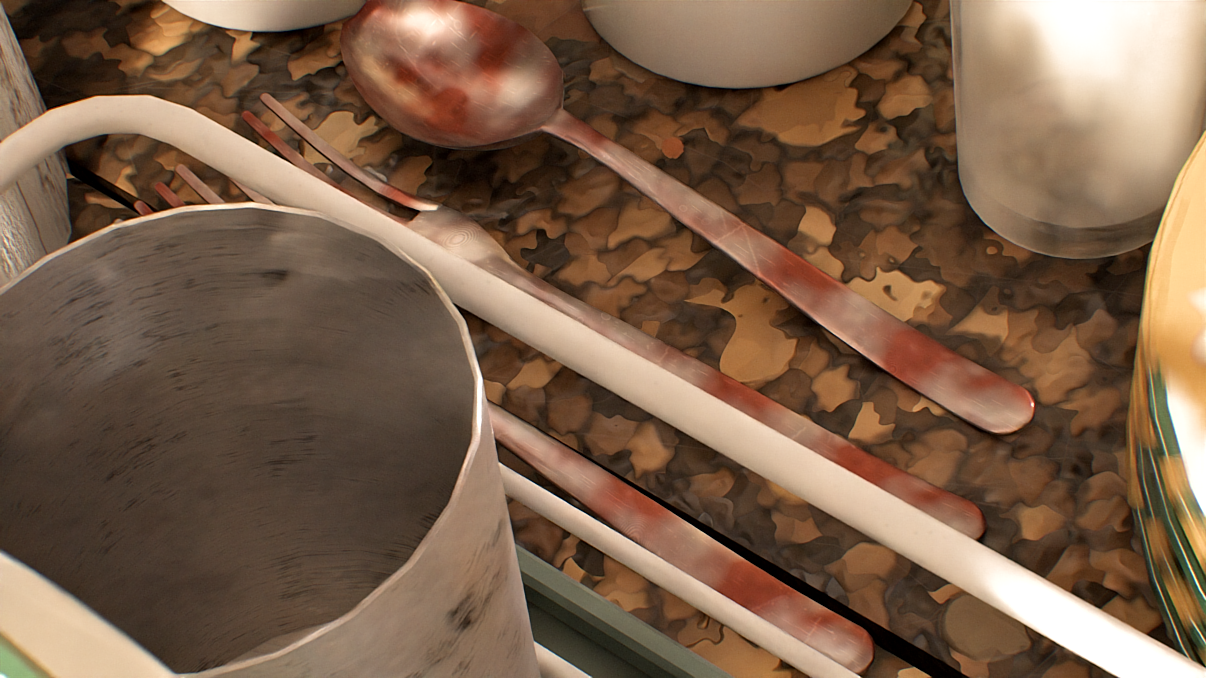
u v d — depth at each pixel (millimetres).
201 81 574
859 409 499
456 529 324
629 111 556
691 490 491
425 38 566
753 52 544
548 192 543
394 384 379
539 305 358
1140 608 465
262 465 405
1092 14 453
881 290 518
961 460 490
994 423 491
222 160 383
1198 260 442
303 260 363
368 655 320
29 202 526
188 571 418
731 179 541
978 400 495
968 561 324
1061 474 485
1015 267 518
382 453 399
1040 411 495
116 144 565
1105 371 499
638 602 477
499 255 520
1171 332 432
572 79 564
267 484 409
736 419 342
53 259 354
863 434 496
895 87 553
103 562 399
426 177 549
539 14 577
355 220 371
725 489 491
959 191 532
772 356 510
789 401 502
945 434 494
